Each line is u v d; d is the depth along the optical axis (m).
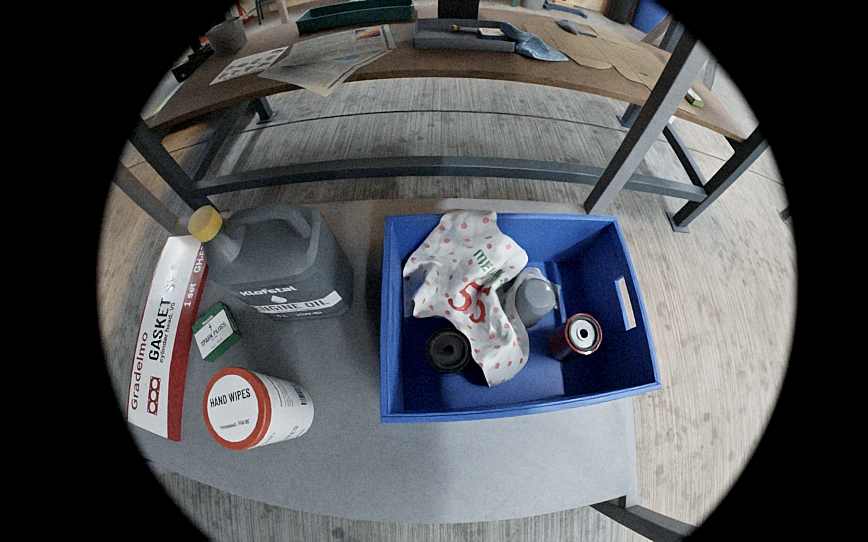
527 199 0.914
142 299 0.728
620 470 0.434
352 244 0.611
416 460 0.448
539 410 0.332
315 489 0.414
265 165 0.968
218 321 0.499
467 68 0.500
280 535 0.497
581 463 0.444
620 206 0.926
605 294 0.491
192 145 1.065
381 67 0.499
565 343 0.437
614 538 0.509
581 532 0.525
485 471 0.442
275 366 0.501
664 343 0.728
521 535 0.530
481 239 0.467
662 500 0.541
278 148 1.007
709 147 1.179
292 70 0.512
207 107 0.483
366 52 0.533
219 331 0.490
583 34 0.657
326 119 1.077
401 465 0.443
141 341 0.478
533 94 1.191
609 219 0.453
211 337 0.484
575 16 1.957
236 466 0.413
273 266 0.353
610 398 0.336
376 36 0.578
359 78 0.502
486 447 0.460
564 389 0.488
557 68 0.528
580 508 0.553
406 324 0.531
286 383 0.426
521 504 0.416
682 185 0.730
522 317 0.487
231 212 0.647
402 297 0.548
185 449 0.410
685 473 0.566
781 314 0.770
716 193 0.697
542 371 0.502
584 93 1.240
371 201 0.659
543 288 0.460
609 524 0.528
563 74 0.517
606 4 2.110
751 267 0.857
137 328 0.684
